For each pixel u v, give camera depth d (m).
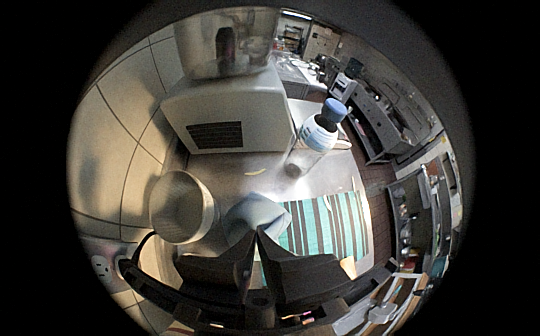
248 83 0.149
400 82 0.887
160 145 0.194
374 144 1.572
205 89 0.134
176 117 0.157
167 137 0.219
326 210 0.271
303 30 3.363
